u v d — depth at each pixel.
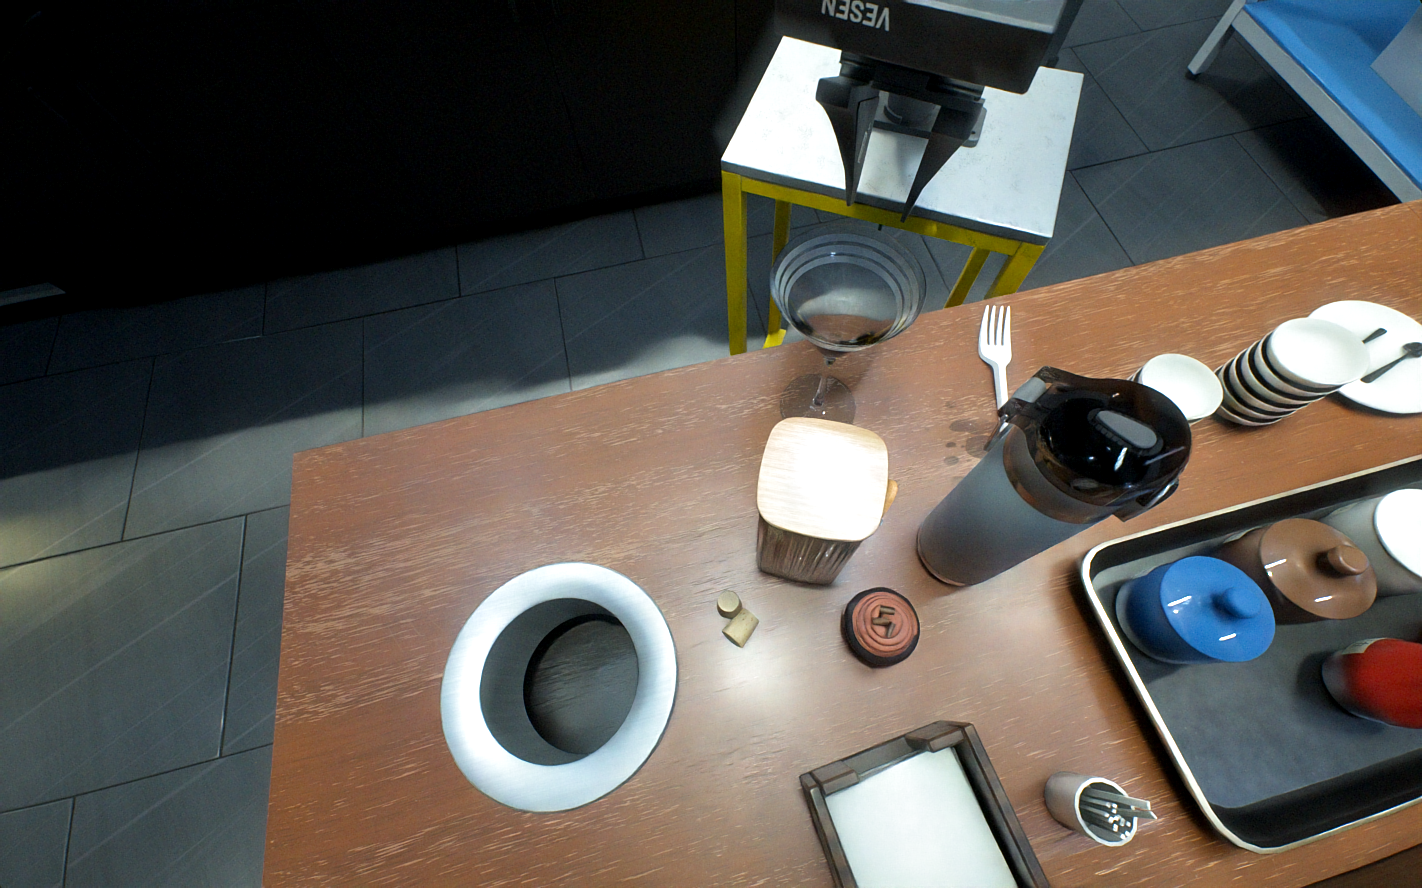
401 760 0.471
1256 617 0.429
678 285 1.740
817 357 0.618
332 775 0.468
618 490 0.562
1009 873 0.394
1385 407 0.562
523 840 0.446
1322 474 0.553
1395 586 0.467
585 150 1.588
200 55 1.208
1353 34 1.764
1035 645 0.496
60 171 1.339
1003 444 0.354
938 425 0.583
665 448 0.579
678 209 1.865
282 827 0.454
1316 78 1.691
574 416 0.596
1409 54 1.599
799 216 1.842
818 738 0.470
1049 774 0.457
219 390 1.622
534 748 0.521
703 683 0.489
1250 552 0.465
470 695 0.486
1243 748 0.460
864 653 0.462
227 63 1.230
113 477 1.521
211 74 1.241
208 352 1.673
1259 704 0.472
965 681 0.485
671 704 0.480
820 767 0.457
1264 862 0.432
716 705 0.482
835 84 0.305
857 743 0.468
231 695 1.300
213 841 1.188
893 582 0.520
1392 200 1.808
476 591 0.525
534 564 0.534
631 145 1.608
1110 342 0.618
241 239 1.589
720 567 0.529
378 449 0.585
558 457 0.577
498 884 0.435
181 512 1.478
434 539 0.546
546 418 0.595
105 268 1.578
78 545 1.449
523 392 1.601
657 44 1.389
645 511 0.552
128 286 1.712
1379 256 0.655
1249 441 0.568
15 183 1.335
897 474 0.562
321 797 0.462
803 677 0.490
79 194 1.394
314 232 1.618
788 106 0.760
